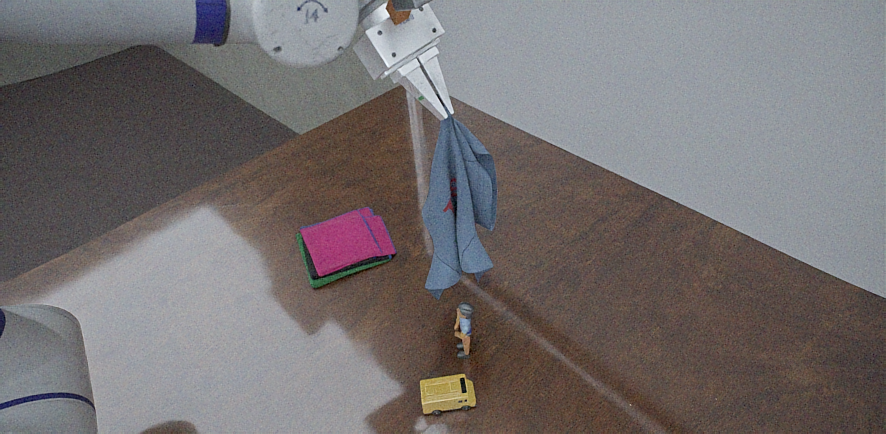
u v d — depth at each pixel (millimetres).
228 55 2828
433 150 1302
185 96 3168
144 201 2379
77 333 674
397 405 780
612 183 1156
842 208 847
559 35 1092
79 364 629
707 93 914
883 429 728
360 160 1286
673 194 1092
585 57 1072
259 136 2759
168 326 922
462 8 1276
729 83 874
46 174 2599
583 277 950
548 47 1133
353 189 1196
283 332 896
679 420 738
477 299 924
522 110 1307
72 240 2200
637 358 817
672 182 1077
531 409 763
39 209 2380
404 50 551
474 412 765
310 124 2552
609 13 976
